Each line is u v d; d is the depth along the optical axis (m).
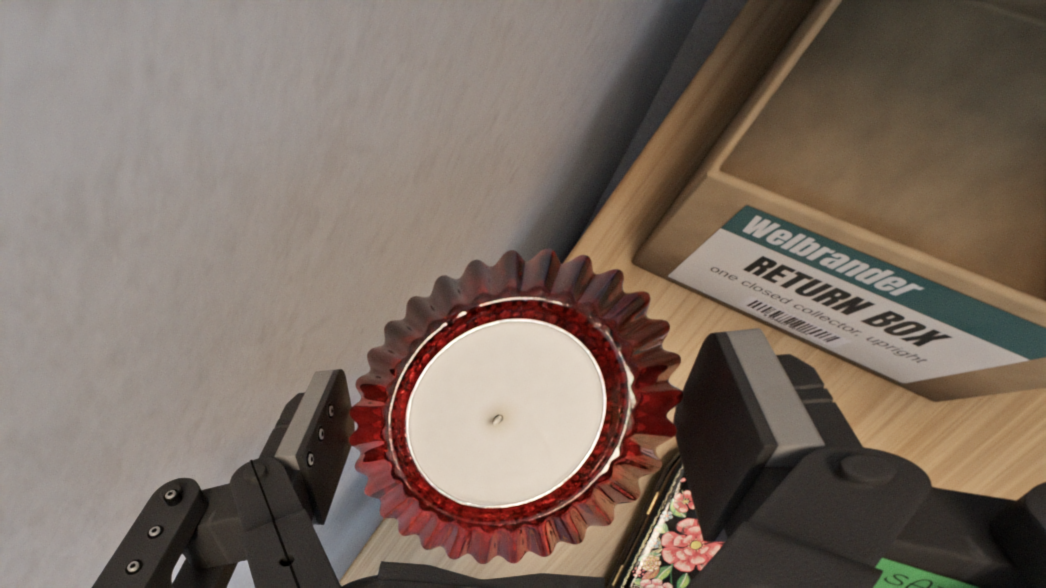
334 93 0.093
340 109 0.098
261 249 0.105
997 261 0.255
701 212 0.239
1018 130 0.243
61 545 0.110
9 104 0.052
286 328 0.137
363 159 0.116
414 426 0.101
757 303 0.280
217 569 0.108
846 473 0.059
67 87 0.056
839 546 0.054
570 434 0.091
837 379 0.290
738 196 0.218
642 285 0.313
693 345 0.310
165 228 0.080
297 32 0.078
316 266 0.129
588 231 0.317
